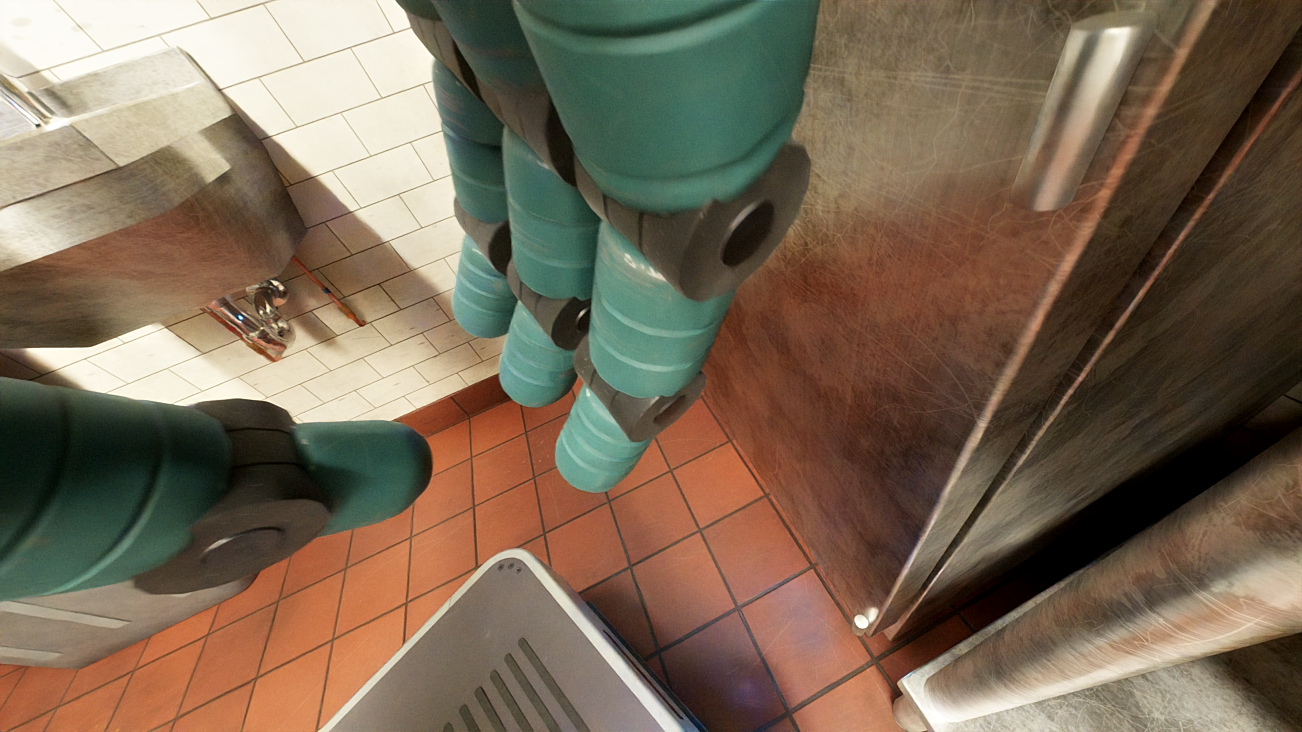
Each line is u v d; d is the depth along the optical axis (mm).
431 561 956
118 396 79
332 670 837
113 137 461
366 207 858
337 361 1026
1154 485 741
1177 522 146
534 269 103
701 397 1113
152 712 860
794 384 354
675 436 1044
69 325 595
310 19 676
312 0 664
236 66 676
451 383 1186
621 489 975
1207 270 157
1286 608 123
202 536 82
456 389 1204
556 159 76
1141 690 409
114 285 560
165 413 81
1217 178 120
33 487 62
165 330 854
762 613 740
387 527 1049
